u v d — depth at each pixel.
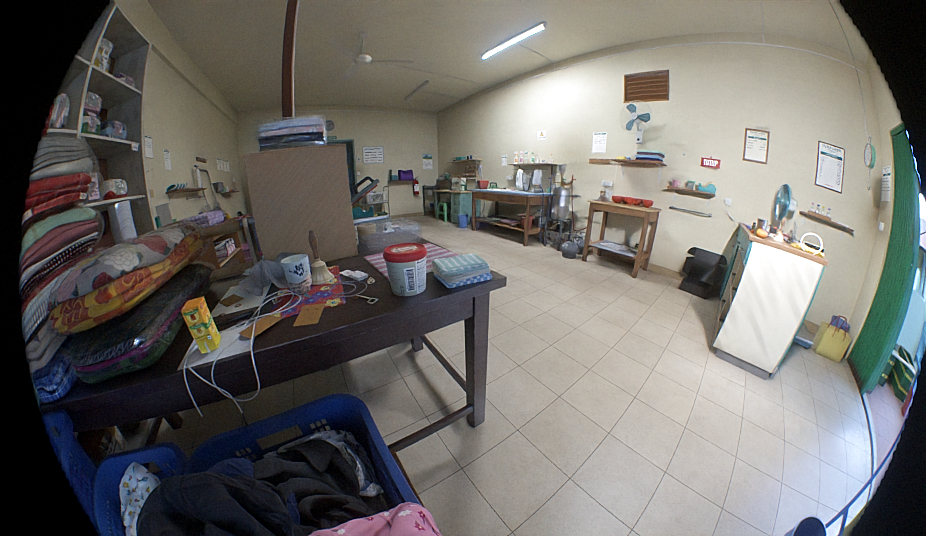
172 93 1.115
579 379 1.205
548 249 3.551
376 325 0.509
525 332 1.634
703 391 0.986
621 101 2.445
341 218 0.834
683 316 1.719
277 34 1.598
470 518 0.607
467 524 0.587
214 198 2.510
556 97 3.177
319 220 0.787
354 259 0.868
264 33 1.485
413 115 5.674
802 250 0.724
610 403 1.033
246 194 4.005
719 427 0.761
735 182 1.692
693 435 0.770
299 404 0.985
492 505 0.649
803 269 0.691
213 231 0.646
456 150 5.690
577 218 3.515
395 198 6.207
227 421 0.783
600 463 0.758
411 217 6.495
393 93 4.337
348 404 0.456
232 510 0.117
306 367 0.468
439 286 0.649
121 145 0.483
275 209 0.680
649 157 2.230
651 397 1.026
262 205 0.649
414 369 1.297
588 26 1.914
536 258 3.143
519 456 0.827
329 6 1.442
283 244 0.731
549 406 1.055
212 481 0.125
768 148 1.290
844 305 0.825
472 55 2.912
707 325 1.560
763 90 1.112
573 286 2.328
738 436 0.679
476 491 0.699
